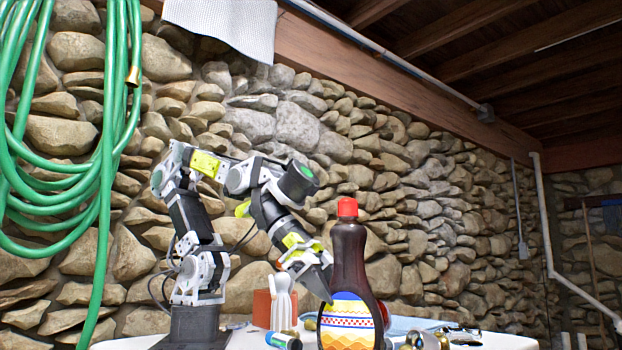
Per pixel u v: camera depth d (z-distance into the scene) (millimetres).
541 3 1748
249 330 873
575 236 3162
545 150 3362
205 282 707
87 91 988
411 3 1755
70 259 905
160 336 799
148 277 1041
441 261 2011
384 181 1773
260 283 1225
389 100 1879
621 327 1182
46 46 985
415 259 1932
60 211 849
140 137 1109
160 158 1139
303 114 1469
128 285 1025
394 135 1926
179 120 1178
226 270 741
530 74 2264
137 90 981
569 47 2104
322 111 1576
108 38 905
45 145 915
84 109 1021
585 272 3076
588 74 2382
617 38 1961
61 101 936
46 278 908
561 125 3169
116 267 986
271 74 1451
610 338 2899
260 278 1225
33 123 898
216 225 1192
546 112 2903
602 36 2001
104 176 834
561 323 3150
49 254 808
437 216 2141
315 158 1525
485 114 2497
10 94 889
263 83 1387
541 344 2739
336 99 1667
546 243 2908
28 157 778
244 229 1211
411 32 1974
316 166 1501
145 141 1082
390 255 1729
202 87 1238
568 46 2094
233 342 744
